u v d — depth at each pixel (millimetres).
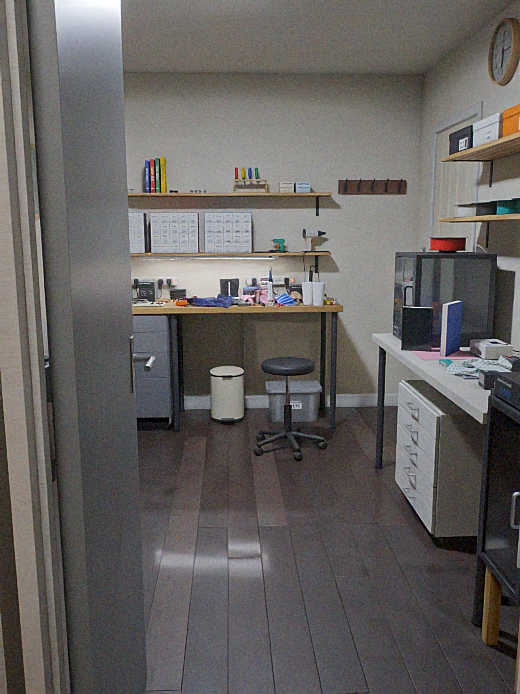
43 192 937
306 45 3828
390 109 4599
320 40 3728
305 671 1994
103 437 1236
